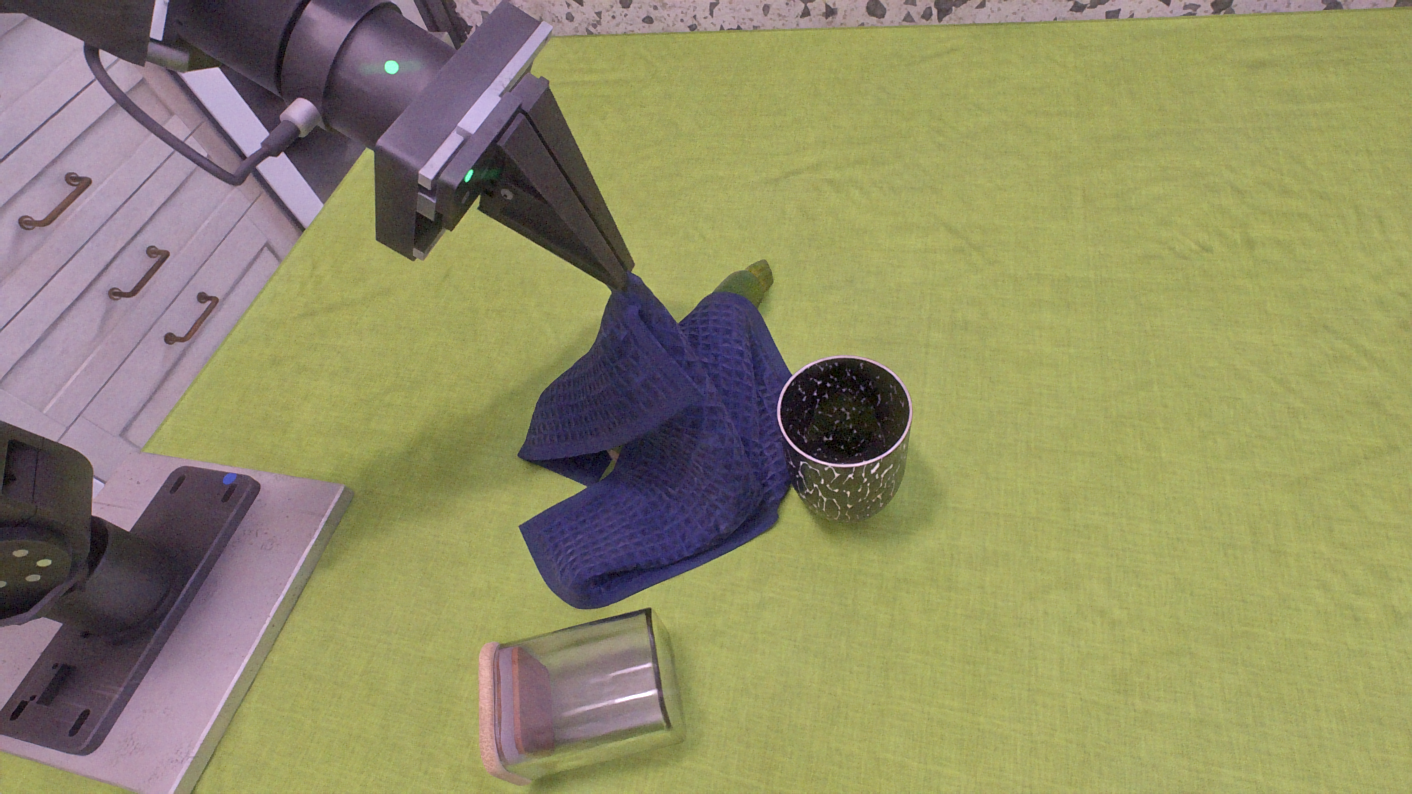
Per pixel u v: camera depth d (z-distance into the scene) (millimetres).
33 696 449
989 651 407
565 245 356
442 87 287
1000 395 499
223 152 1346
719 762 397
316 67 283
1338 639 384
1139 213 572
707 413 407
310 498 523
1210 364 487
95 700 449
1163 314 516
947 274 568
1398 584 394
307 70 284
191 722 441
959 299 552
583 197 332
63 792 446
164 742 437
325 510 515
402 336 626
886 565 445
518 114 296
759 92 746
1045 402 491
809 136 692
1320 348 481
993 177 621
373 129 298
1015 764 374
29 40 1055
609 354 393
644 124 746
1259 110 616
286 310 670
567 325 602
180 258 1286
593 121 763
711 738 405
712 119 732
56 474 408
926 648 414
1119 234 564
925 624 421
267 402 607
